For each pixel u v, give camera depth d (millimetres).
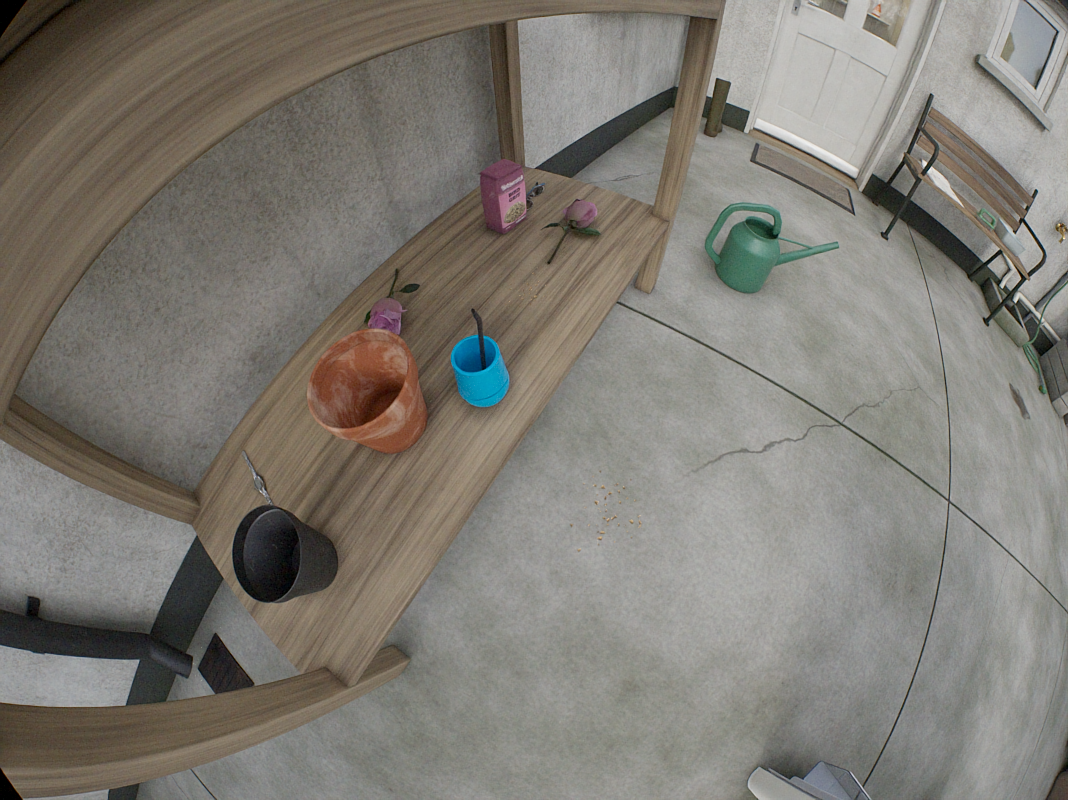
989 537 600
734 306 1004
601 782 472
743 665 577
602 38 900
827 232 1241
